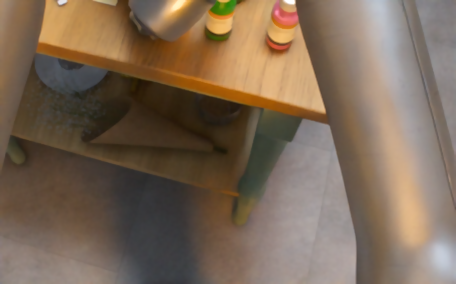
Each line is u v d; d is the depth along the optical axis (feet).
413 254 1.189
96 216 4.770
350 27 1.164
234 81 2.383
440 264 1.173
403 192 1.184
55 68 4.265
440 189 1.186
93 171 4.917
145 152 4.135
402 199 1.187
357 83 1.184
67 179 4.868
